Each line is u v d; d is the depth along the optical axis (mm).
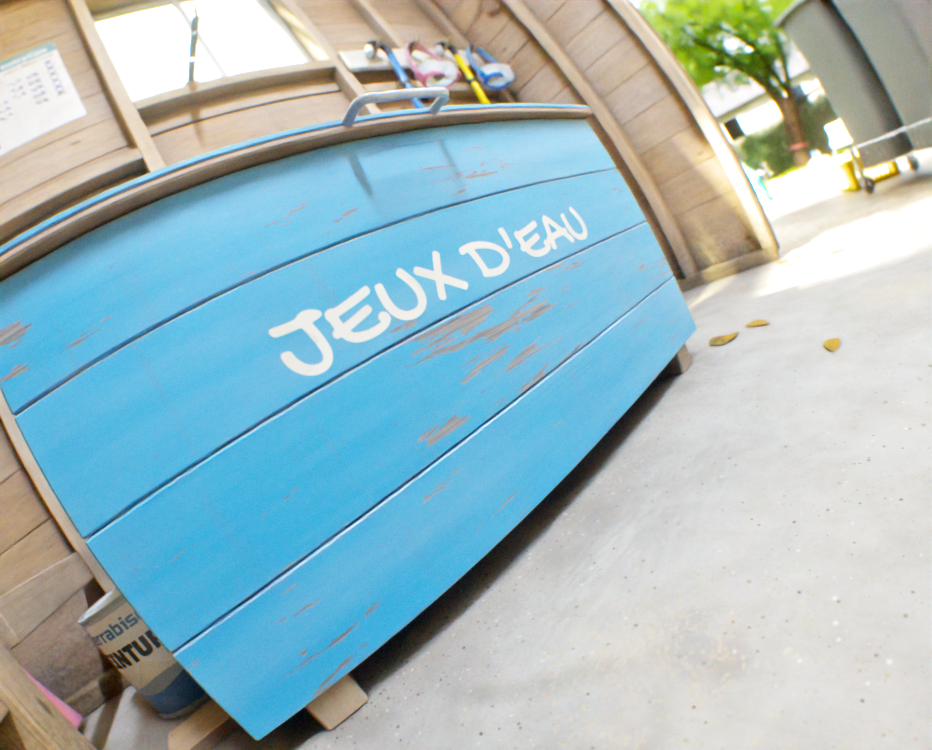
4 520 583
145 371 266
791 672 150
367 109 946
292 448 313
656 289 573
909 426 200
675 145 932
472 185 413
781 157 10517
